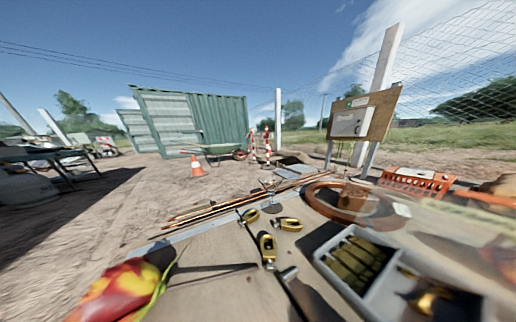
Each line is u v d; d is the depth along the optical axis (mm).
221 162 2745
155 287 151
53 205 1235
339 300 155
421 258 172
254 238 259
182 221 483
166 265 208
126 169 2546
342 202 318
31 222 985
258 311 149
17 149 1239
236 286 175
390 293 157
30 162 2777
